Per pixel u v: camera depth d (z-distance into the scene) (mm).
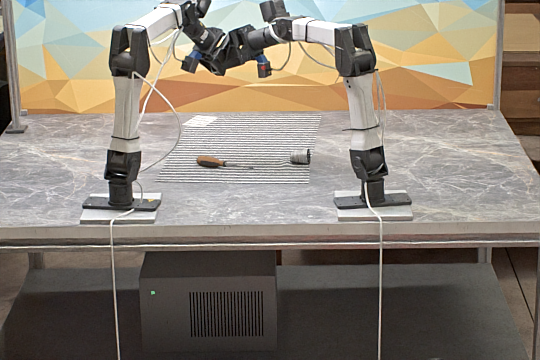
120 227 3140
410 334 3727
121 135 3172
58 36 4014
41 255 4233
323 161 3599
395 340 3691
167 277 3560
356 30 3155
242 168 3543
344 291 4026
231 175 3486
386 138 3800
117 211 3196
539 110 6244
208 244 3170
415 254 4898
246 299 3583
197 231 3144
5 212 3239
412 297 3975
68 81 4066
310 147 3718
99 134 3880
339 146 3731
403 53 4031
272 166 3556
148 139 3823
